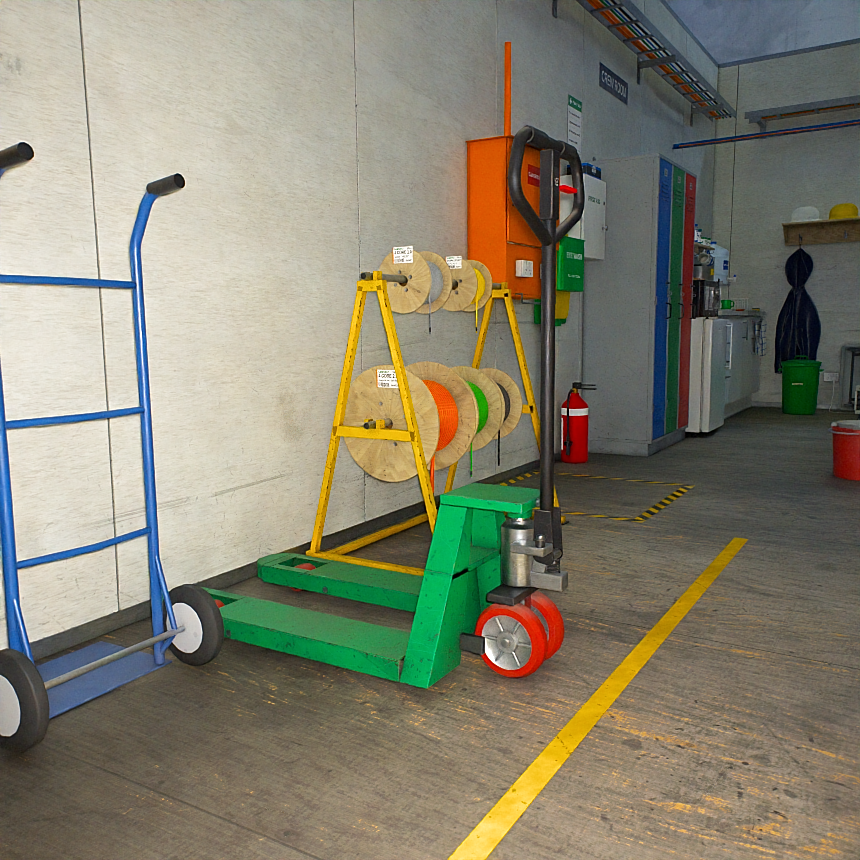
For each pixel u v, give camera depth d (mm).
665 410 5222
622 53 5462
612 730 1664
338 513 3076
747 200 7705
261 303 2660
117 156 2171
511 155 1635
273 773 1520
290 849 1303
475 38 3767
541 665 1978
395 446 2742
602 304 5053
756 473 4432
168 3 2289
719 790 1455
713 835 1331
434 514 2586
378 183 3179
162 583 1952
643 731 1660
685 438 5776
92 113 2103
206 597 1953
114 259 2178
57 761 1579
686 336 5564
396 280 2726
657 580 2618
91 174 2114
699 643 2107
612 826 1353
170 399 2362
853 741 1624
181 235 2365
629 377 5015
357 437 2822
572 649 2072
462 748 1598
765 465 4673
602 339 5077
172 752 1601
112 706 1798
